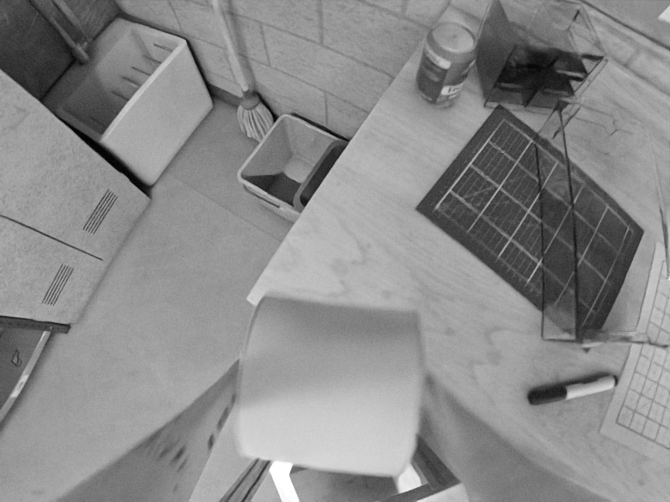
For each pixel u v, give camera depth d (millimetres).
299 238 472
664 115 489
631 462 398
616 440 404
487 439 79
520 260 463
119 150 1160
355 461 122
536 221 476
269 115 1361
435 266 464
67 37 1029
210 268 1377
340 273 462
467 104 520
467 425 88
